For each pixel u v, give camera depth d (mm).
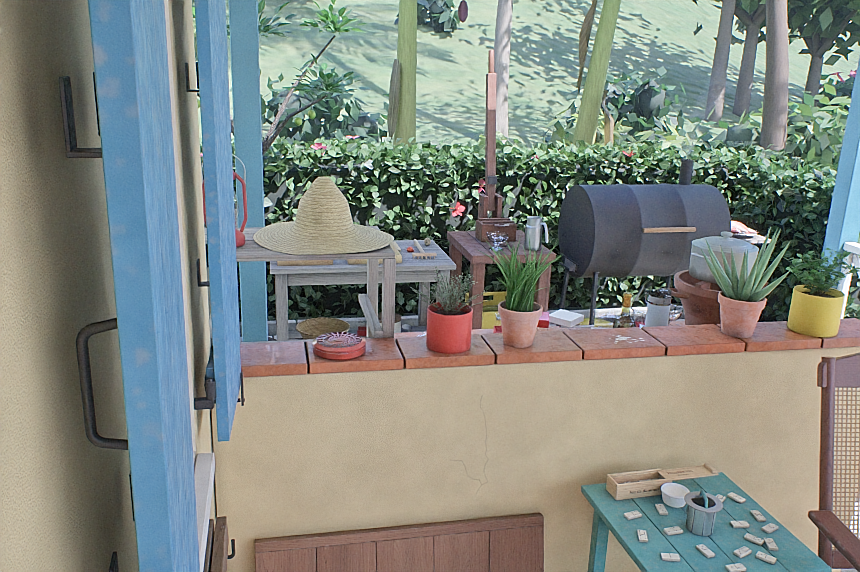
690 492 2207
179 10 1656
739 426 2515
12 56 540
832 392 2129
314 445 2226
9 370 515
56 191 642
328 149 5255
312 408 2192
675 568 2011
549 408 2350
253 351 2209
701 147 6056
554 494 2446
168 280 693
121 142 520
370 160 5101
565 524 2488
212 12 1562
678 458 2503
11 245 526
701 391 2445
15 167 539
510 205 5487
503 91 13010
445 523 2373
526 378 2304
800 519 2684
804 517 2685
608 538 2540
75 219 703
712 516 2143
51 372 612
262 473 2219
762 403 2506
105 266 826
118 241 538
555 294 5732
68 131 579
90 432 618
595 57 6577
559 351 2289
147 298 554
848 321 2646
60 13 673
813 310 2465
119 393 882
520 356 2263
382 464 2289
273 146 4958
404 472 2312
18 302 537
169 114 808
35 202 583
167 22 1465
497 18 12808
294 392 2166
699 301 2785
